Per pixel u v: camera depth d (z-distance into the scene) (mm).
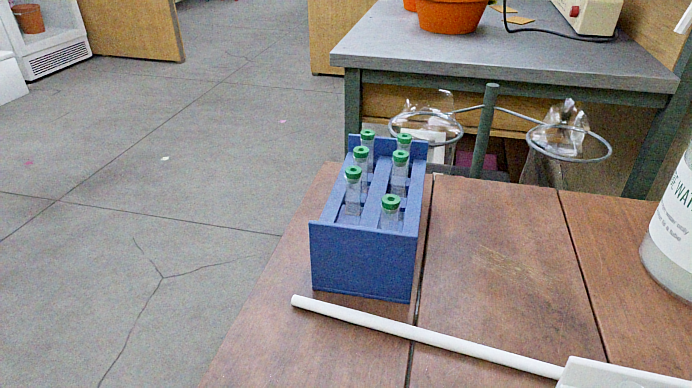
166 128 2541
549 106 921
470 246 461
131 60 3597
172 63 3542
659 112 857
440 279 420
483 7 1014
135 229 1765
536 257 447
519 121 952
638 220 501
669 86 798
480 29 1080
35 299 1453
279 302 394
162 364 1255
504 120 959
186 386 1199
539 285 415
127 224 1791
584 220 500
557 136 953
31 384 1200
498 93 892
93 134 2468
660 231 407
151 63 3537
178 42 3461
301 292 405
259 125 2587
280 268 431
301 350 353
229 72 3371
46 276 1542
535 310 389
